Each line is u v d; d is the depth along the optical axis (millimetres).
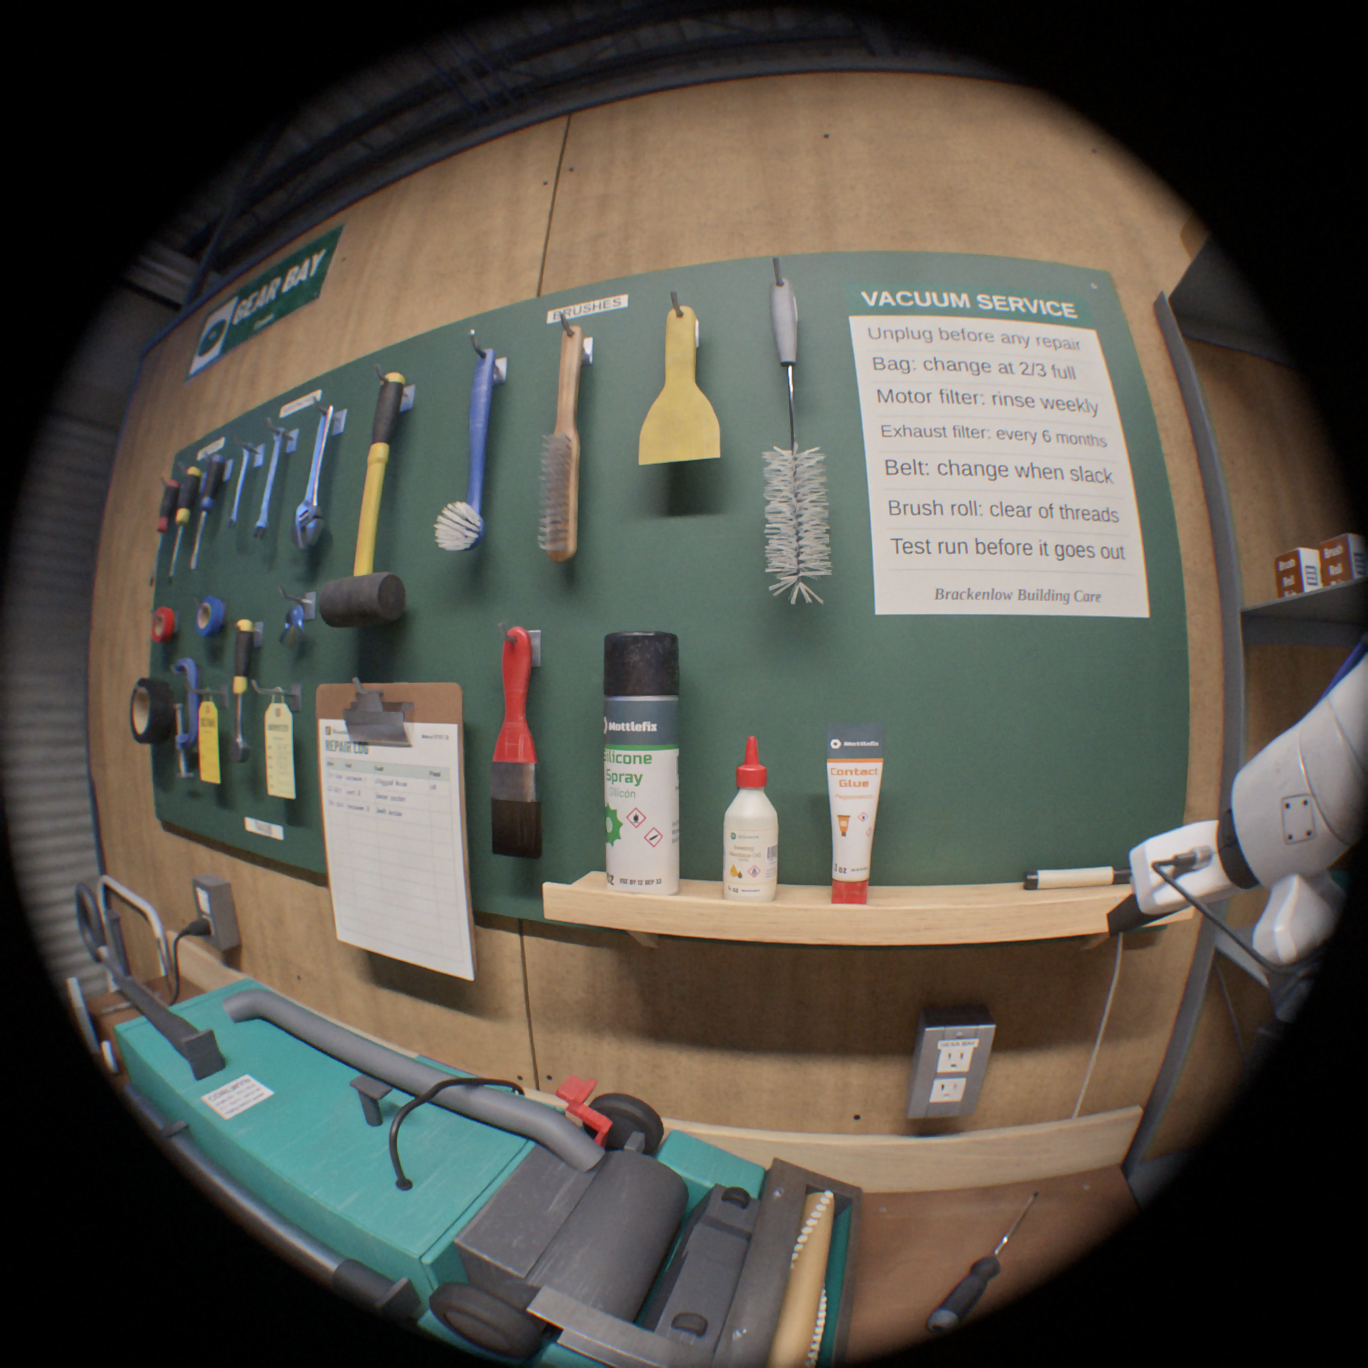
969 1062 471
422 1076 482
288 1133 371
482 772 638
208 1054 414
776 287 521
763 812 497
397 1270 277
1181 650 454
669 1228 391
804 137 572
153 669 852
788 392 520
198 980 829
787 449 560
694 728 580
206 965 815
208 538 803
